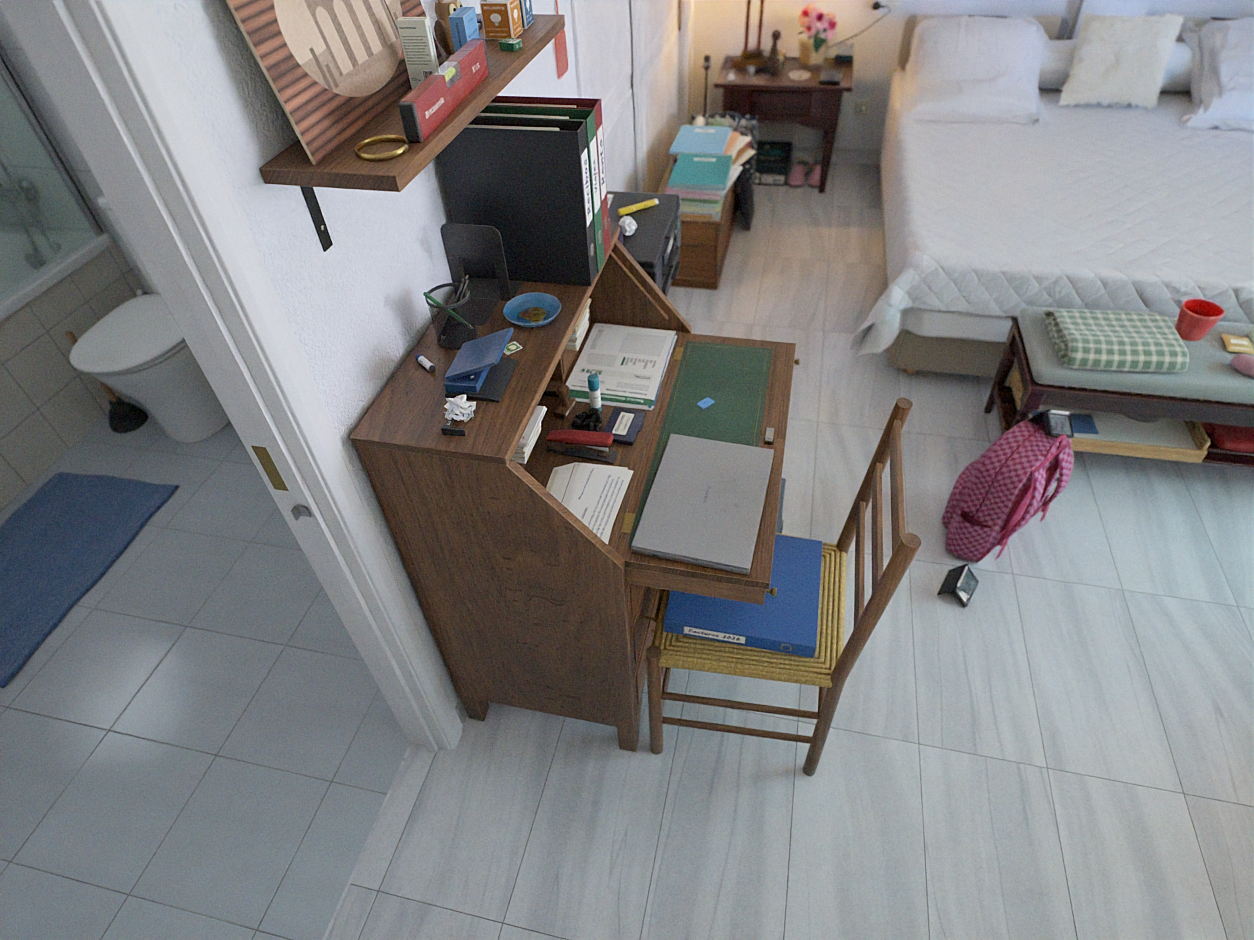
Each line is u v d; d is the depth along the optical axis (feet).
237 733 6.411
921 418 8.947
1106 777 5.837
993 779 5.863
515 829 5.744
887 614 6.993
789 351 5.875
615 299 6.053
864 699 6.391
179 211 2.879
